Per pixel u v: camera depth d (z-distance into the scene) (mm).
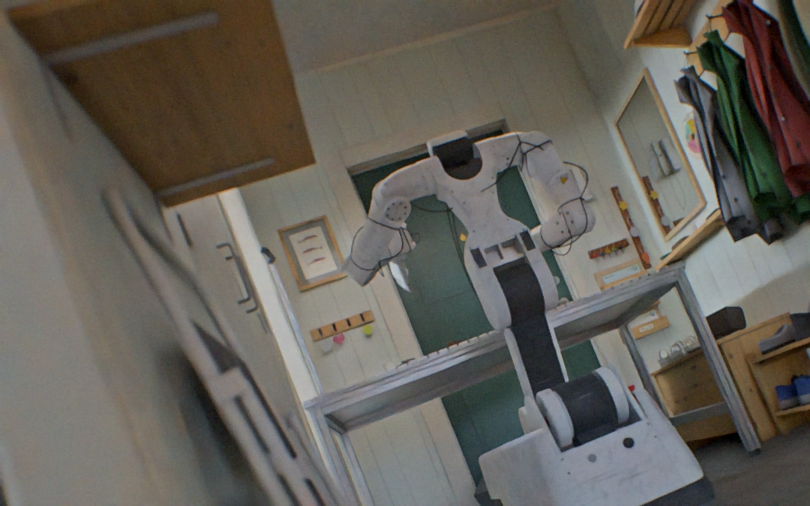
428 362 2459
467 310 3714
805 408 2568
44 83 843
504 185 3841
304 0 3182
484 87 3832
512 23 3910
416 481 3489
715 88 2888
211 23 916
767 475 2066
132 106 1009
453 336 3684
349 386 2401
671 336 3799
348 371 3512
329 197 3618
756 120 2578
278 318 3239
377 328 3564
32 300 654
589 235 3807
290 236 3543
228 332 1261
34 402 642
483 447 3623
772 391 2902
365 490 3106
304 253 3542
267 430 864
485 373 3254
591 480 1694
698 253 3501
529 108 3855
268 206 3564
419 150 3765
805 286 2816
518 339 2045
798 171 2412
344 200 3616
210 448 948
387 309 3573
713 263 3403
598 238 3813
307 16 3288
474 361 2873
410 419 3526
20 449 635
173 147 1141
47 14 805
